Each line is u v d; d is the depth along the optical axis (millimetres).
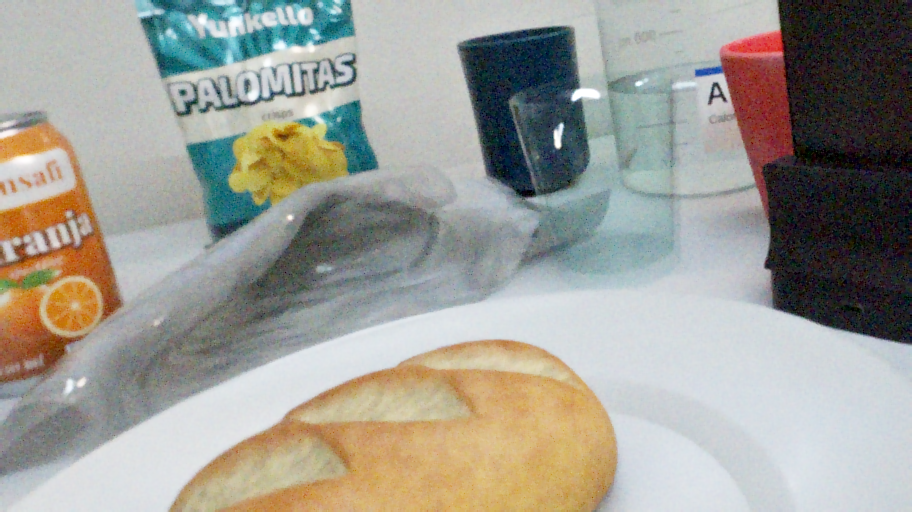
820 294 326
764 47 455
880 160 307
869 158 309
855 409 236
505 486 198
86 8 607
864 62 299
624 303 320
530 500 202
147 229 621
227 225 532
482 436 201
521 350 237
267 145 522
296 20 536
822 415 239
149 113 634
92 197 634
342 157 549
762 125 397
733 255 415
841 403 240
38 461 308
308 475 190
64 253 362
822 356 263
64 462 305
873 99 301
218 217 529
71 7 603
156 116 636
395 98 691
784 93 380
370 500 182
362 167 567
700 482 235
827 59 308
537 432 208
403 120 697
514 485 200
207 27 513
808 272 328
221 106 519
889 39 290
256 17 527
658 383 279
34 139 355
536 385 216
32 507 235
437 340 316
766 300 360
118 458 257
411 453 192
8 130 348
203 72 513
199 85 511
